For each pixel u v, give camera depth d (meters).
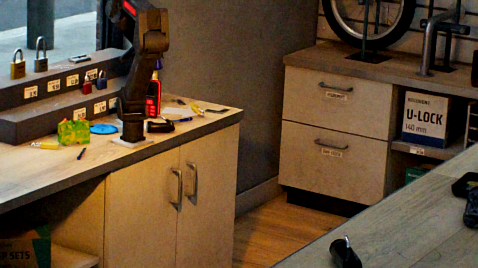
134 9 3.465
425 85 4.662
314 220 4.980
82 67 3.909
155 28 3.431
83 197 3.565
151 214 3.718
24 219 3.703
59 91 3.833
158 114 3.739
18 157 3.453
